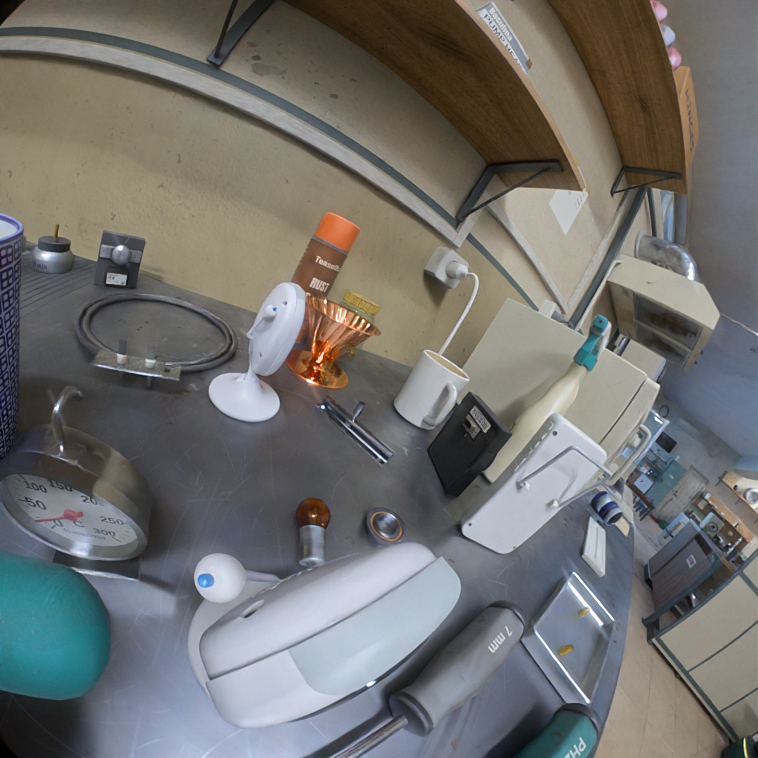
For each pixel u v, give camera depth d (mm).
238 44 145
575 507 408
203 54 133
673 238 1391
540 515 188
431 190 430
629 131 413
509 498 191
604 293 950
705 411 3853
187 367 189
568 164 290
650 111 296
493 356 493
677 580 1201
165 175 224
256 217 335
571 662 106
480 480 324
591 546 282
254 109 220
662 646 790
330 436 246
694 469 4411
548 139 264
